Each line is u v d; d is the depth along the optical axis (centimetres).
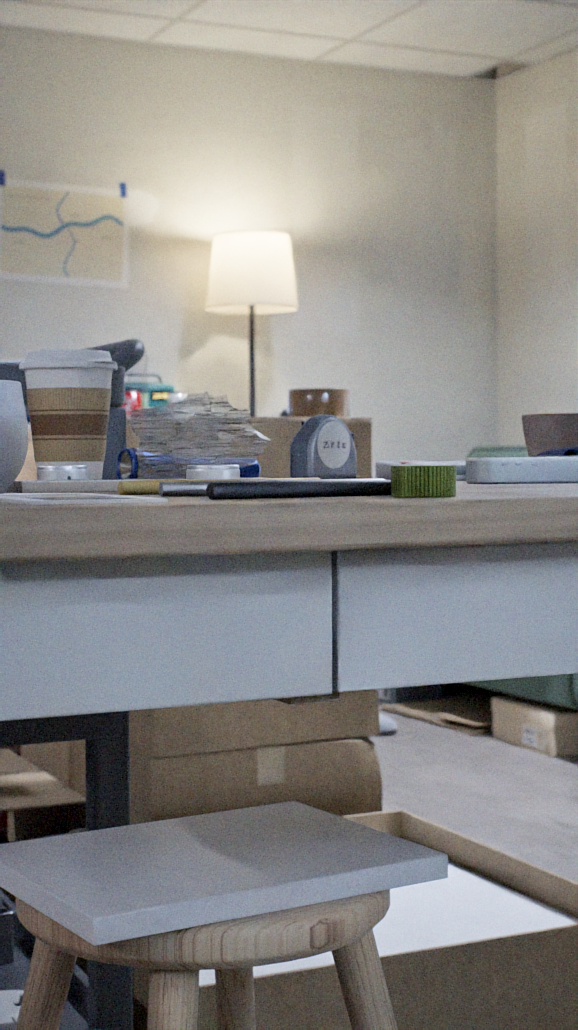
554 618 97.6
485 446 522.0
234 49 509.5
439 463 155.7
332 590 91.7
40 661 83.6
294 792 245.2
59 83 487.9
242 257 482.6
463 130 551.1
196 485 98.6
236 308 509.6
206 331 510.9
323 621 90.8
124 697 85.7
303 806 133.2
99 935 101.5
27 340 485.3
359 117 533.3
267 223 519.4
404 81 540.5
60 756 279.1
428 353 547.0
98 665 85.0
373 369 537.8
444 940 193.8
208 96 509.4
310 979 170.5
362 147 534.0
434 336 547.9
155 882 109.7
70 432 137.6
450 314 550.4
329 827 125.6
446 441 550.9
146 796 236.8
